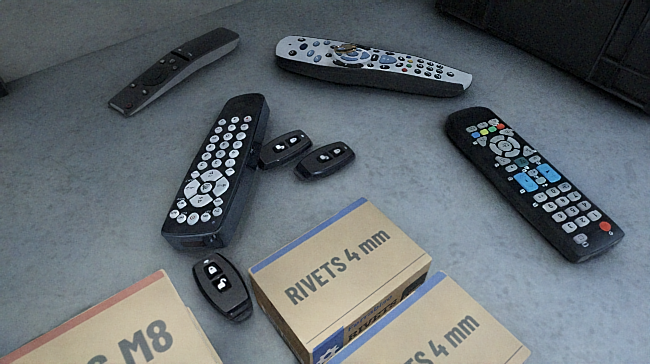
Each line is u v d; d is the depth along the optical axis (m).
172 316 0.191
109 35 0.569
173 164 0.386
